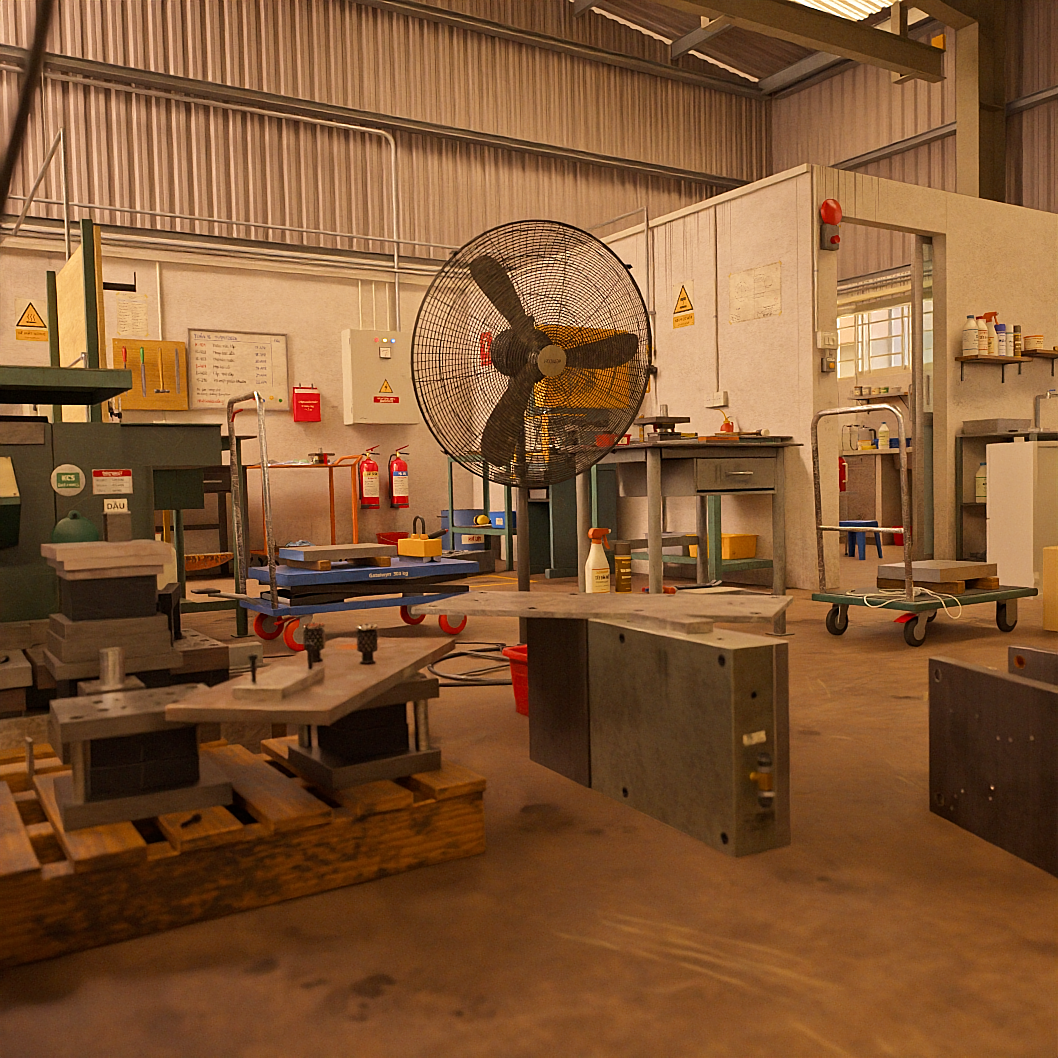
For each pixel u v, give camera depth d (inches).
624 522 277.11
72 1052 44.74
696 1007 47.27
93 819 59.17
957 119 330.40
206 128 304.45
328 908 59.44
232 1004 48.59
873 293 375.55
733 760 65.56
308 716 56.24
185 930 56.93
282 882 60.46
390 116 330.09
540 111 364.65
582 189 375.30
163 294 293.24
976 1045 43.57
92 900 54.92
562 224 127.14
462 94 348.07
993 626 162.36
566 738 84.34
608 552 272.42
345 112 323.27
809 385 219.44
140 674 76.09
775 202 225.28
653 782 73.67
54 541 100.71
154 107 295.91
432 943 54.56
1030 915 56.21
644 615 75.91
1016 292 255.81
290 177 317.50
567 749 84.27
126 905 55.85
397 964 52.26
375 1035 45.53
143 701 63.64
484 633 168.27
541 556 277.65
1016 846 64.78
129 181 293.06
